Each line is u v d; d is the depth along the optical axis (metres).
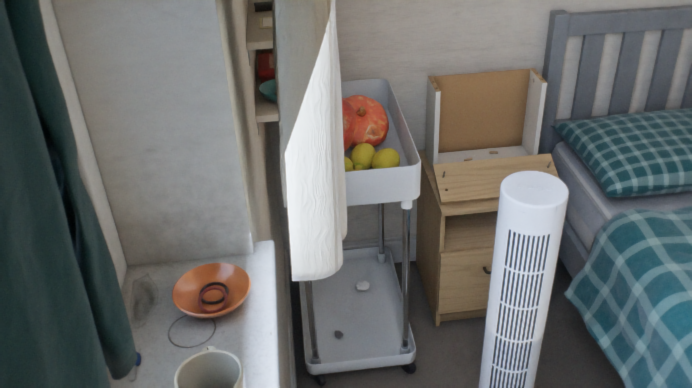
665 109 2.414
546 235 1.235
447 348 2.264
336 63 0.978
